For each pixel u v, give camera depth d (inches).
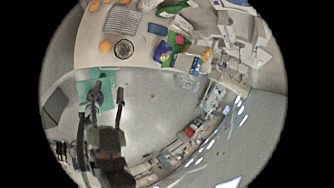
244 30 5.75
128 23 8.77
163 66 21.25
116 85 45.37
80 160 3.49
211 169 42.67
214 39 19.58
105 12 5.57
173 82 78.00
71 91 23.87
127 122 66.69
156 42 16.28
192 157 232.90
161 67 21.04
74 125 29.64
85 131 8.36
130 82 50.92
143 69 52.11
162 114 95.35
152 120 89.14
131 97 57.24
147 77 57.42
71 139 26.43
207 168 52.02
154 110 81.93
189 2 5.33
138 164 178.03
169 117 110.95
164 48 14.79
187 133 180.57
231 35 8.61
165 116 102.39
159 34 15.03
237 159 21.92
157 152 194.92
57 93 12.36
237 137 49.22
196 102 152.44
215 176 25.85
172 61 21.50
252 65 17.24
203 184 25.63
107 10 5.49
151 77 59.59
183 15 13.27
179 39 18.06
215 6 4.03
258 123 23.08
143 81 57.05
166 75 67.80
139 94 60.57
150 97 69.37
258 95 40.65
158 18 12.62
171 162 223.72
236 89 80.94
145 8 8.31
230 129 96.60
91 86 16.87
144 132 92.60
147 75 56.55
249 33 5.09
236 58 24.52
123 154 92.71
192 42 22.78
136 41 13.57
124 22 8.19
